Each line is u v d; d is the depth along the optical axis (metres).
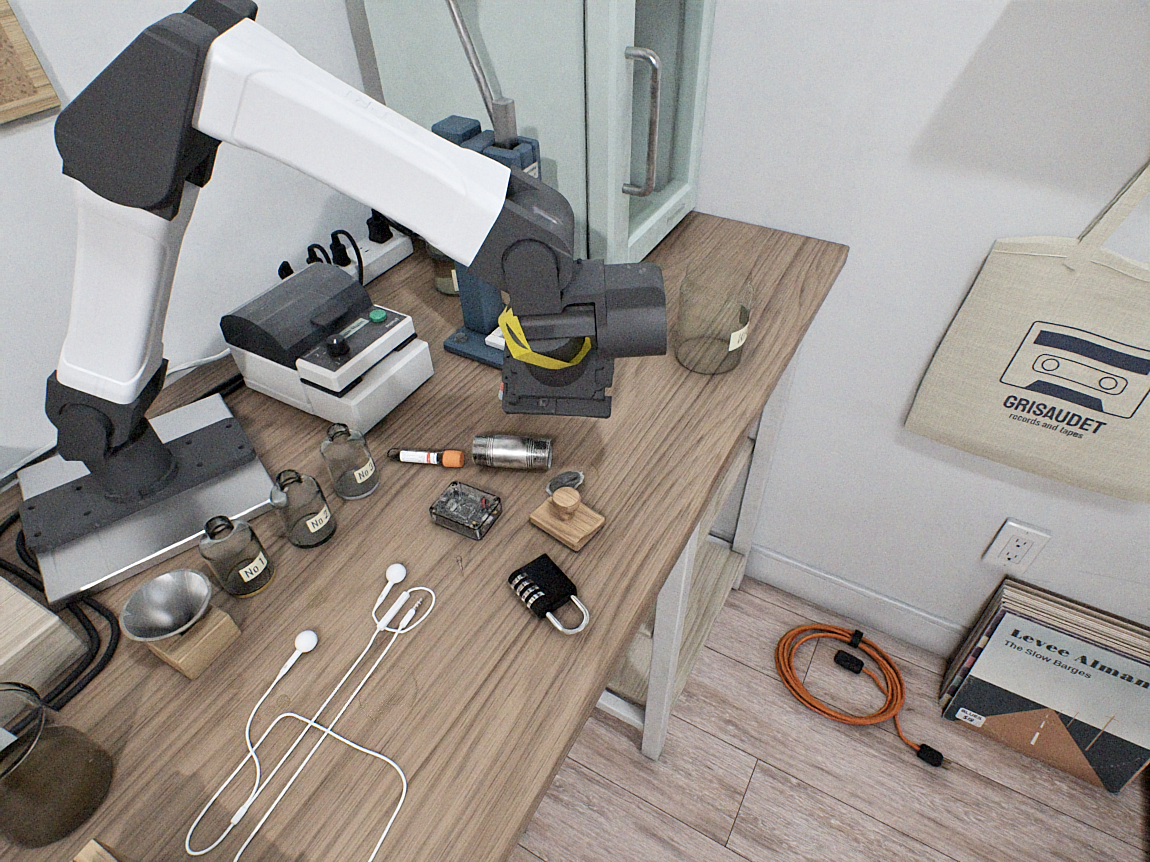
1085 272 0.886
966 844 1.238
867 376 1.171
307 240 0.930
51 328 0.689
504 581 0.600
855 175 0.977
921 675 1.472
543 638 0.559
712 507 1.215
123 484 0.628
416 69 0.833
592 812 1.284
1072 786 1.307
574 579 0.600
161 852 0.450
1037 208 0.893
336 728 0.508
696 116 0.966
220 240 0.818
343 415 0.720
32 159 0.628
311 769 0.487
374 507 0.663
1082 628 1.205
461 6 0.753
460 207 0.441
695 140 0.990
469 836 0.455
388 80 0.864
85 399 0.552
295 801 0.472
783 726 1.396
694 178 1.034
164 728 0.510
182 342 0.819
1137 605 1.194
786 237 1.042
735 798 1.299
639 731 1.392
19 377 0.679
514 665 0.543
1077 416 0.997
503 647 0.554
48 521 0.625
